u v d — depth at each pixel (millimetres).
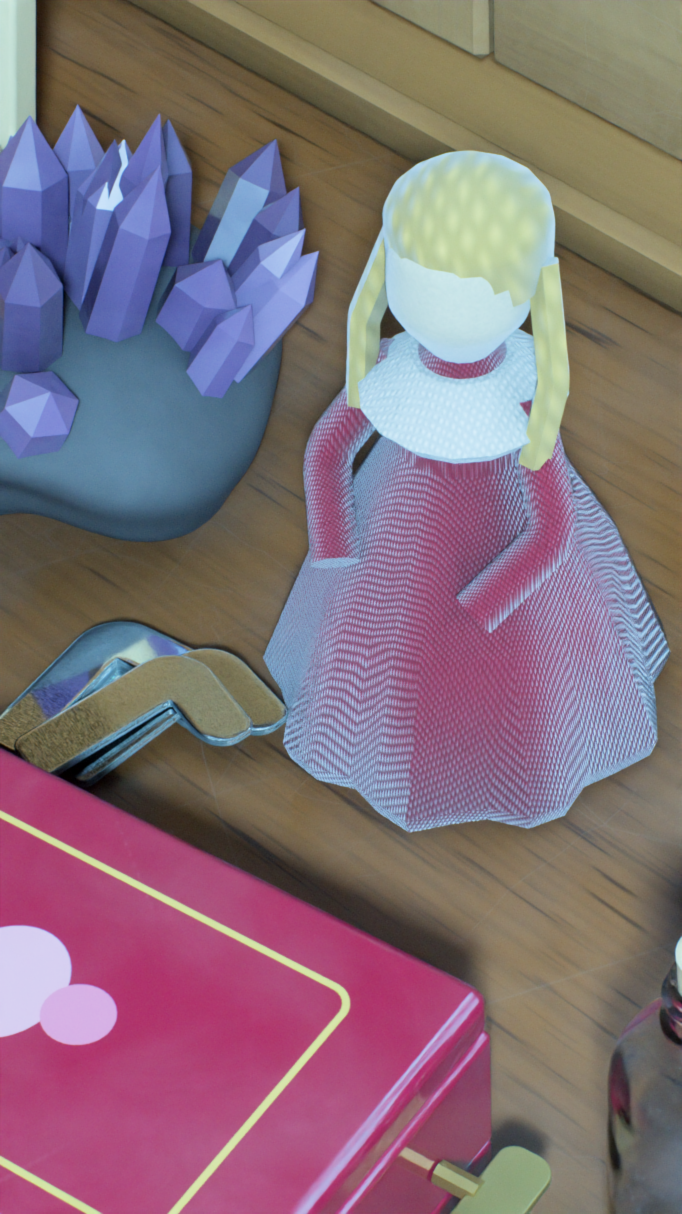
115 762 823
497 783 803
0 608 868
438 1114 694
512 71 951
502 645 786
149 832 725
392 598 787
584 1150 744
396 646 789
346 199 981
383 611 790
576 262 958
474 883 799
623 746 816
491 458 762
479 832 810
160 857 720
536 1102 754
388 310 946
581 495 799
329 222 974
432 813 806
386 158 994
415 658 787
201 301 863
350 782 818
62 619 865
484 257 731
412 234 734
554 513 766
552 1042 765
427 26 934
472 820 812
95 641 846
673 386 920
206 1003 692
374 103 1006
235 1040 685
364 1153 668
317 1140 667
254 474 900
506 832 810
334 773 817
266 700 830
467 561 779
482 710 794
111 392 849
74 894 713
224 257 899
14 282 823
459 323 741
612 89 895
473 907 794
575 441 906
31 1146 668
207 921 707
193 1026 688
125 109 1015
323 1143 667
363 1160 668
